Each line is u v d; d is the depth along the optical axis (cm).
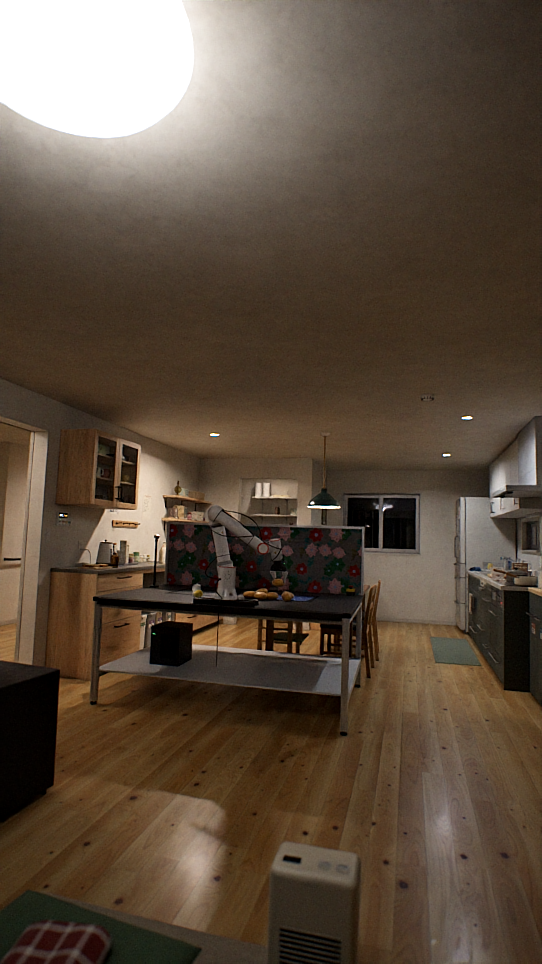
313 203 171.5
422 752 293.3
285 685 339.7
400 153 147.3
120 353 321.6
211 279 225.3
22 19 98.5
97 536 503.0
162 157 152.0
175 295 241.4
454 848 199.3
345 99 129.4
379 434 540.5
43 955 120.0
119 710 348.4
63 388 403.7
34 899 147.0
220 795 237.2
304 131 140.5
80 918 139.8
